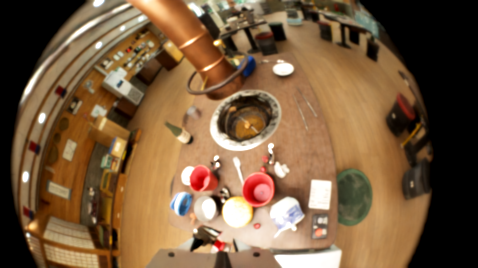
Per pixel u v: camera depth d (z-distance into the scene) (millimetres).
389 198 469
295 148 479
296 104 530
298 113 513
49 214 1058
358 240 572
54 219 1143
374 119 716
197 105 872
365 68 779
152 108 3150
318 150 429
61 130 1667
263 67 714
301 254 371
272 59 706
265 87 648
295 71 587
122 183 2425
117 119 3638
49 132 1130
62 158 1800
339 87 1031
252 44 1862
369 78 748
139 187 2182
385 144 600
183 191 674
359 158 784
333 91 1069
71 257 817
